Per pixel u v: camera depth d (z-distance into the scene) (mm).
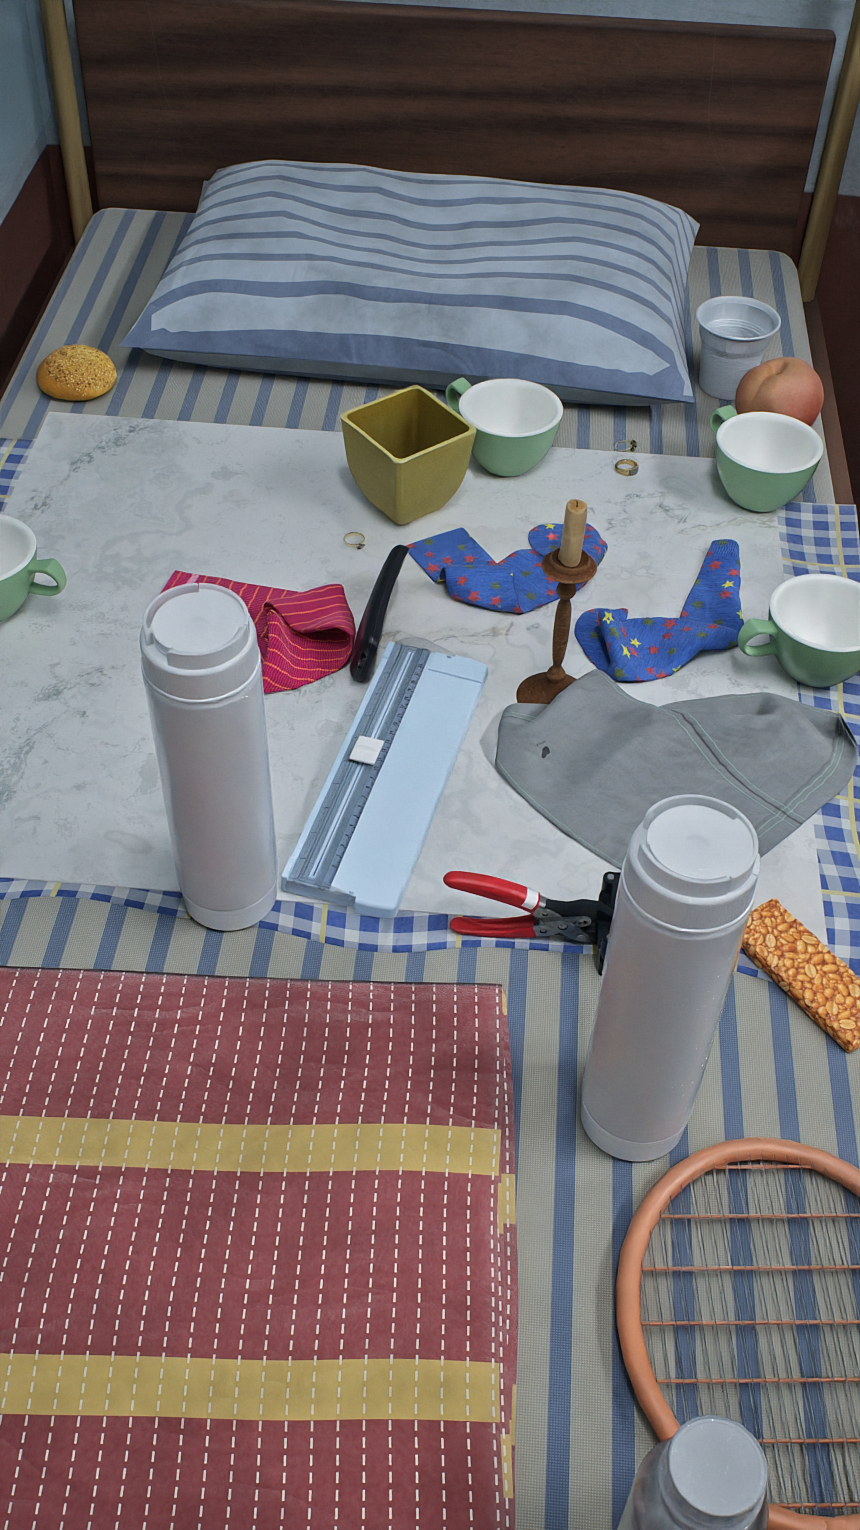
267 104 1716
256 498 1409
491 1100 974
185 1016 1014
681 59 1644
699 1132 971
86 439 1466
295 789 1162
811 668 1217
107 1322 871
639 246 1562
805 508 1422
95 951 1056
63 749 1184
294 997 1027
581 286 1491
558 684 1223
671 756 1173
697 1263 911
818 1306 880
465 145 1731
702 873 768
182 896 1075
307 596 1288
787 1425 832
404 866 1099
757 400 1450
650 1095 893
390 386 1546
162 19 1659
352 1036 1005
